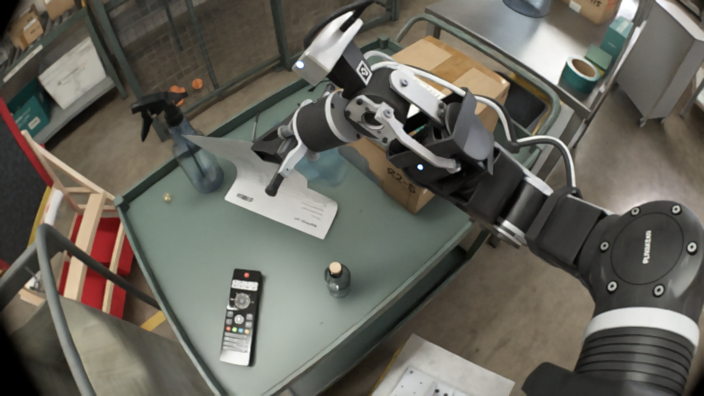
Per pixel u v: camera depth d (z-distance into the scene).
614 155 1.775
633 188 1.642
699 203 1.573
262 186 0.667
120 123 1.896
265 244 0.608
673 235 0.170
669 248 0.168
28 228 0.842
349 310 0.546
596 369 0.156
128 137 1.825
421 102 0.314
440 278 1.215
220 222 0.630
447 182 0.383
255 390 0.465
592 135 1.857
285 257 0.596
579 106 0.767
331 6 2.575
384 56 0.366
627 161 1.753
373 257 0.598
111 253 1.329
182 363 0.895
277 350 0.505
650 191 1.630
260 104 0.770
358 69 0.304
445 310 1.321
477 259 1.440
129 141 1.806
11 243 0.722
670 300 0.146
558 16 1.021
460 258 1.256
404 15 2.498
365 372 1.185
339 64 0.298
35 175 0.889
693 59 1.373
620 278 0.189
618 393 0.110
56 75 1.560
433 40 0.669
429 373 0.774
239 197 0.660
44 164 0.935
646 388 0.105
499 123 0.775
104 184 1.632
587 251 0.248
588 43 0.936
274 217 0.637
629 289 0.178
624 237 0.210
